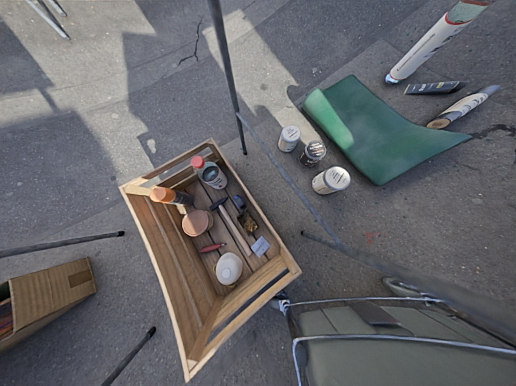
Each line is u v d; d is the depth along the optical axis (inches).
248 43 33.85
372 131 26.37
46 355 21.19
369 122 26.82
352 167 25.58
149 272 22.54
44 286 19.57
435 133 24.29
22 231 24.93
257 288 16.40
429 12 32.32
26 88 31.32
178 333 13.35
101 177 26.80
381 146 25.16
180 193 20.85
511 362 12.92
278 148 27.13
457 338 13.90
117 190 26.09
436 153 22.99
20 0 35.79
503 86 27.80
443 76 28.98
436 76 29.11
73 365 20.75
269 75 31.60
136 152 27.92
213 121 29.24
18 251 16.14
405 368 11.49
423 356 12.24
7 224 25.27
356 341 12.99
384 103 27.61
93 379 20.32
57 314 20.91
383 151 24.60
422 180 24.58
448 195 23.90
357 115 27.32
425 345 12.97
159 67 32.87
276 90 30.58
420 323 14.79
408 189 24.28
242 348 19.89
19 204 25.97
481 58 29.27
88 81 31.92
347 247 11.71
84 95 31.15
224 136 28.26
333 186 20.13
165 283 14.43
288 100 29.80
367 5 34.00
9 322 18.24
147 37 34.67
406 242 22.36
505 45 29.49
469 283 21.25
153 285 22.09
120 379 20.10
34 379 20.81
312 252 22.27
